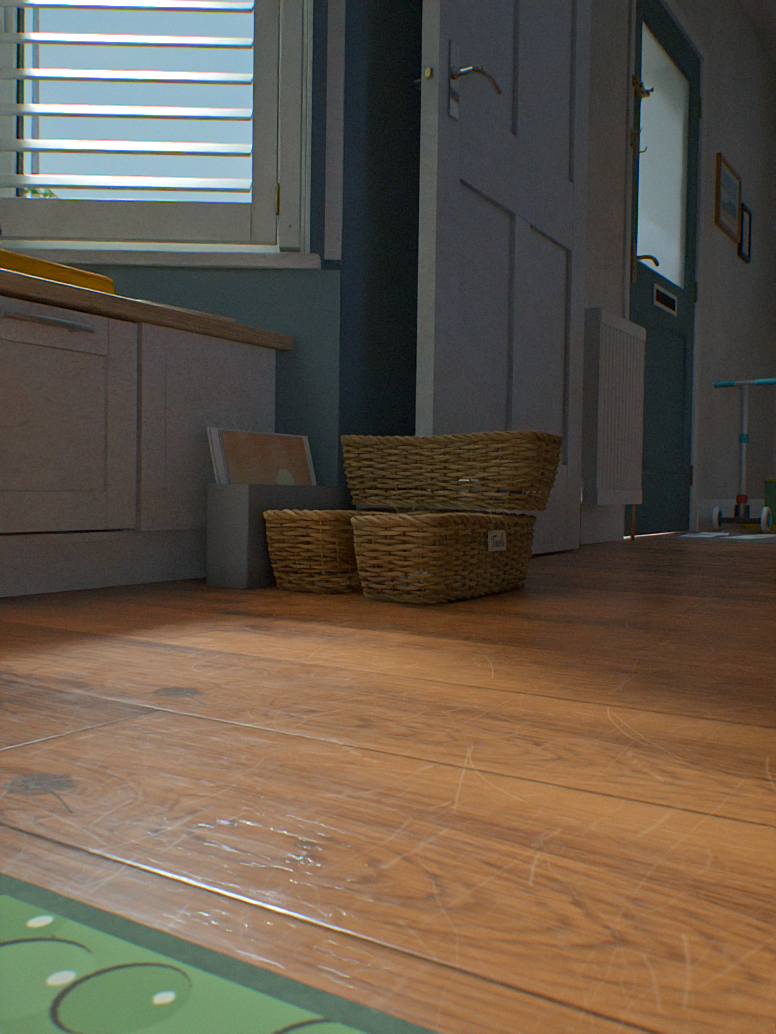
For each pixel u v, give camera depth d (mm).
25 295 1360
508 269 2268
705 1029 294
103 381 1506
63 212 1813
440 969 328
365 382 2038
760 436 5390
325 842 444
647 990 316
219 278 1861
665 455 3894
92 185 1808
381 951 340
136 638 1030
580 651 992
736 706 744
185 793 512
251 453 1681
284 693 766
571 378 2618
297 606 1333
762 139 5220
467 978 322
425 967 329
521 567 1611
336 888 393
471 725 670
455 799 509
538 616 1266
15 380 1372
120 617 1193
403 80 2131
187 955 326
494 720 686
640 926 363
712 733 659
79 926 345
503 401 2264
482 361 2158
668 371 3897
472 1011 302
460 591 1433
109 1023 283
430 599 1378
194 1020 285
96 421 1497
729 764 583
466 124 2025
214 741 618
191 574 1712
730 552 2761
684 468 4119
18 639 1011
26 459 1391
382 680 824
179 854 427
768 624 1223
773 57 5318
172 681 806
